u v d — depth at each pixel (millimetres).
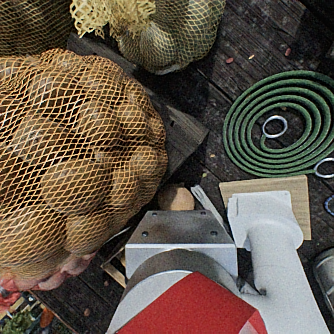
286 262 242
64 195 141
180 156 304
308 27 242
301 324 178
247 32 272
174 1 192
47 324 1806
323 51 246
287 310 192
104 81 187
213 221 151
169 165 324
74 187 141
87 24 158
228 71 307
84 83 182
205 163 417
